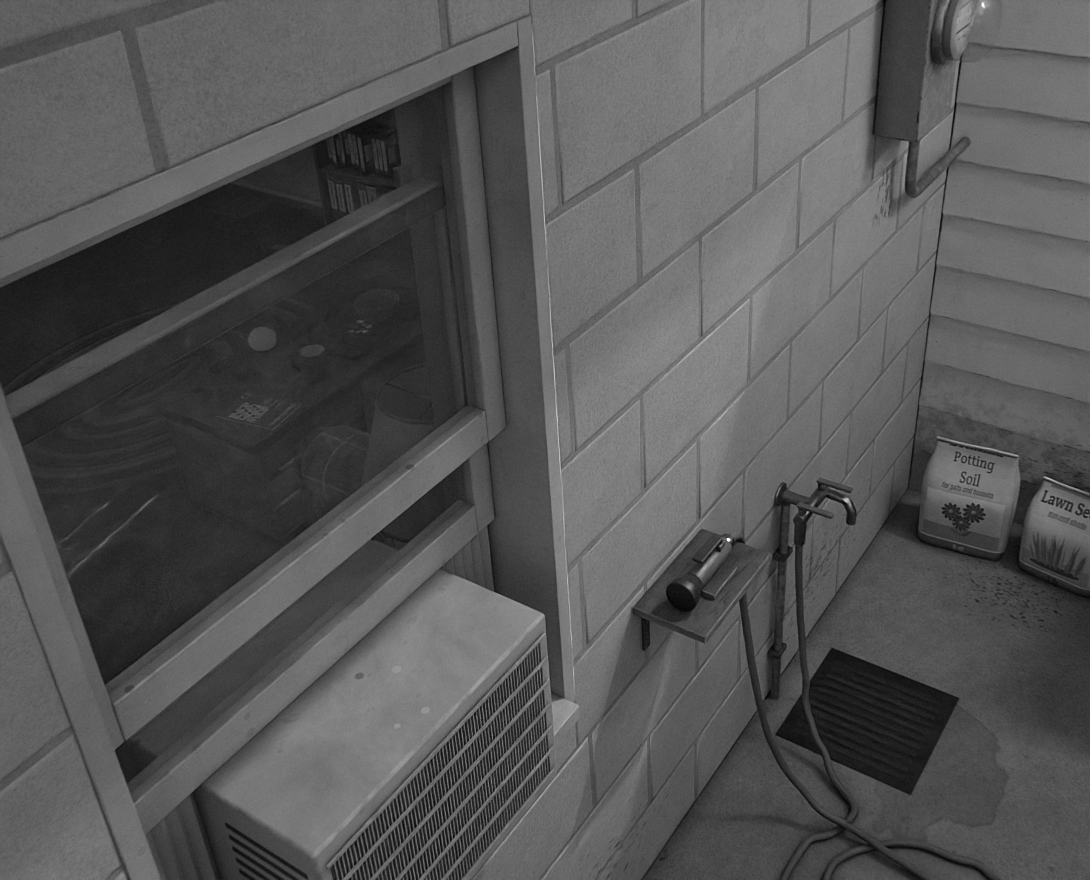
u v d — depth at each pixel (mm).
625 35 1634
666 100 1777
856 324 2831
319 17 1158
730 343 2217
